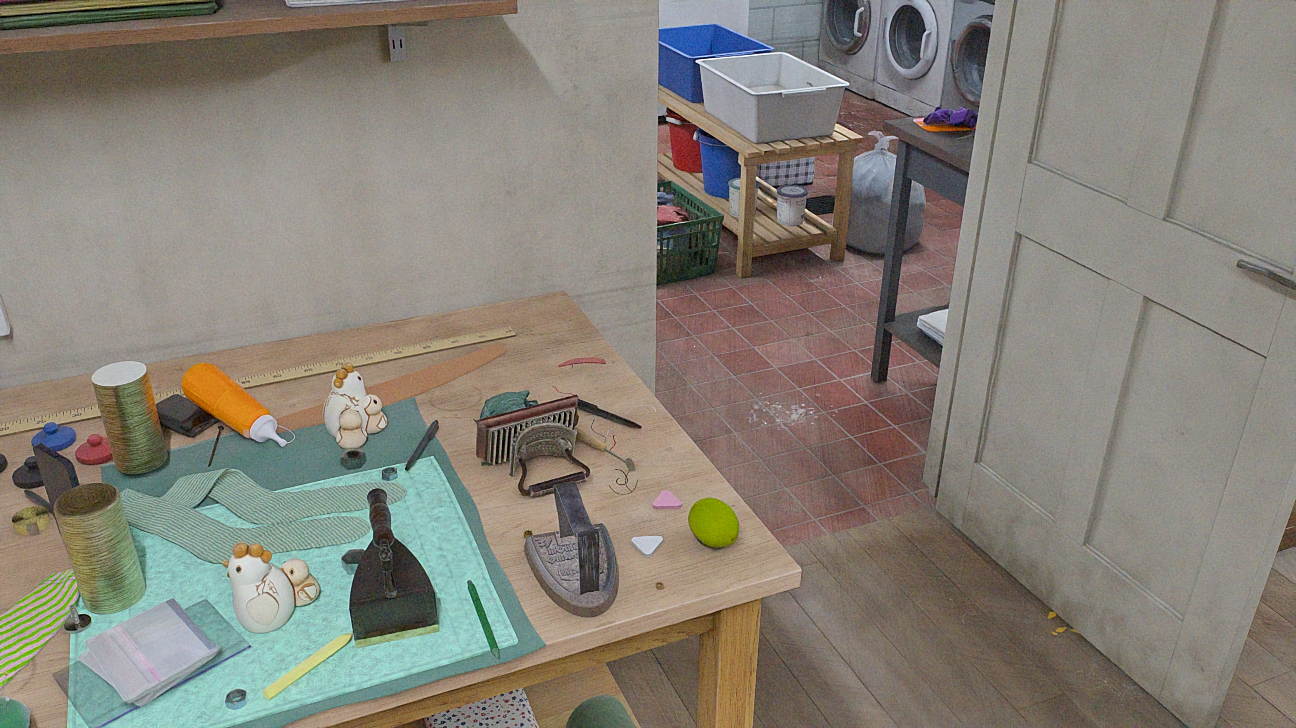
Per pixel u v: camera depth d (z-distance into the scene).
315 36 1.755
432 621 1.285
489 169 1.972
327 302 1.964
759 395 3.546
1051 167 2.378
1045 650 2.545
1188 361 2.159
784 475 3.155
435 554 1.417
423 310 2.045
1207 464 2.168
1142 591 2.382
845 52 6.590
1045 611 2.661
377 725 1.309
